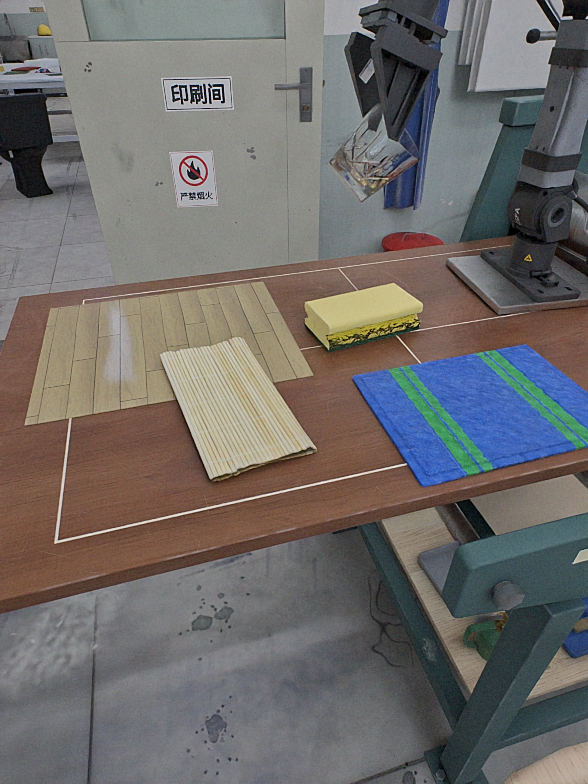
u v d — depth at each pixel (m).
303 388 0.623
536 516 1.270
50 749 1.059
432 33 0.520
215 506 0.476
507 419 0.566
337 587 1.340
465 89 2.119
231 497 0.485
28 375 0.653
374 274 0.888
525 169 0.739
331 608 1.293
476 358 0.665
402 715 1.099
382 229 2.397
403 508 0.483
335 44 1.893
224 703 1.121
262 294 0.828
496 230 1.036
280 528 0.456
